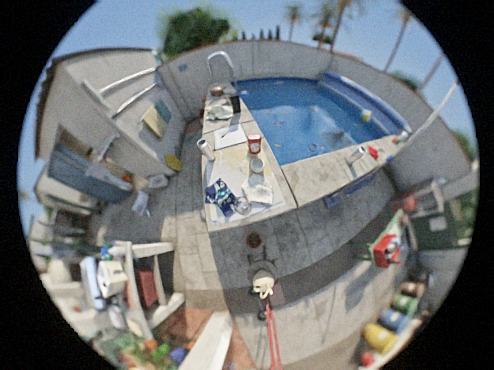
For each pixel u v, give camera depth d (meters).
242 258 1.078
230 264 1.047
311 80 2.005
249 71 1.818
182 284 0.884
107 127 0.492
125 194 1.571
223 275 0.976
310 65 1.703
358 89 1.128
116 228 1.249
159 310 0.378
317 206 1.285
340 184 0.519
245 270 1.001
